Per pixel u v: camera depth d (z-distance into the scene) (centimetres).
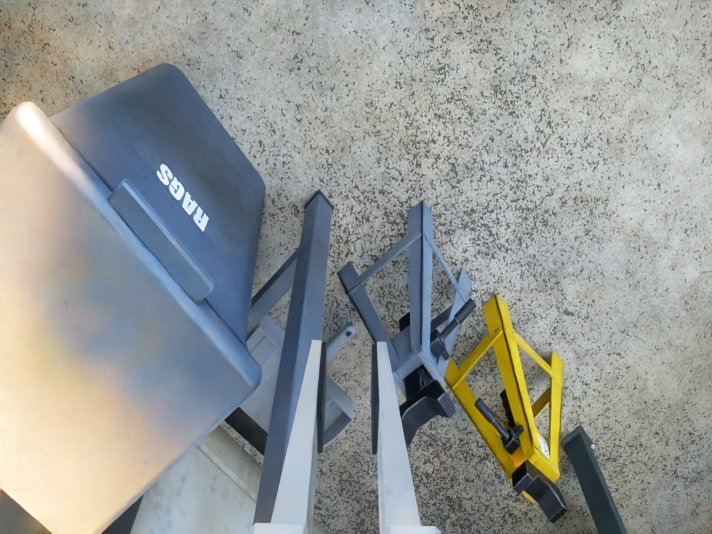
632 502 129.7
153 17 93.0
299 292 78.4
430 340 88.5
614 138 100.4
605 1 92.6
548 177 102.8
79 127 60.3
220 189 83.3
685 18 93.6
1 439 64.9
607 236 106.9
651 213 105.4
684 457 125.3
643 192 104.0
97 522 69.3
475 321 113.1
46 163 53.7
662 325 113.7
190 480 107.9
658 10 93.1
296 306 76.0
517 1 92.5
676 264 109.0
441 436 122.8
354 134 99.9
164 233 57.0
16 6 92.3
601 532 105.4
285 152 100.9
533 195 104.0
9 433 64.6
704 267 109.3
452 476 126.7
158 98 81.4
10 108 97.9
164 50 94.8
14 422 64.1
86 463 66.1
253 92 97.3
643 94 97.8
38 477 66.8
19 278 57.9
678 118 99.3
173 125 81.0
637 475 126.9
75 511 68.7
